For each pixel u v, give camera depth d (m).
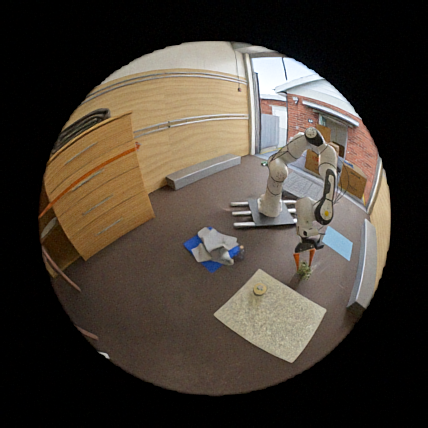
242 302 0.605
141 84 0.722
